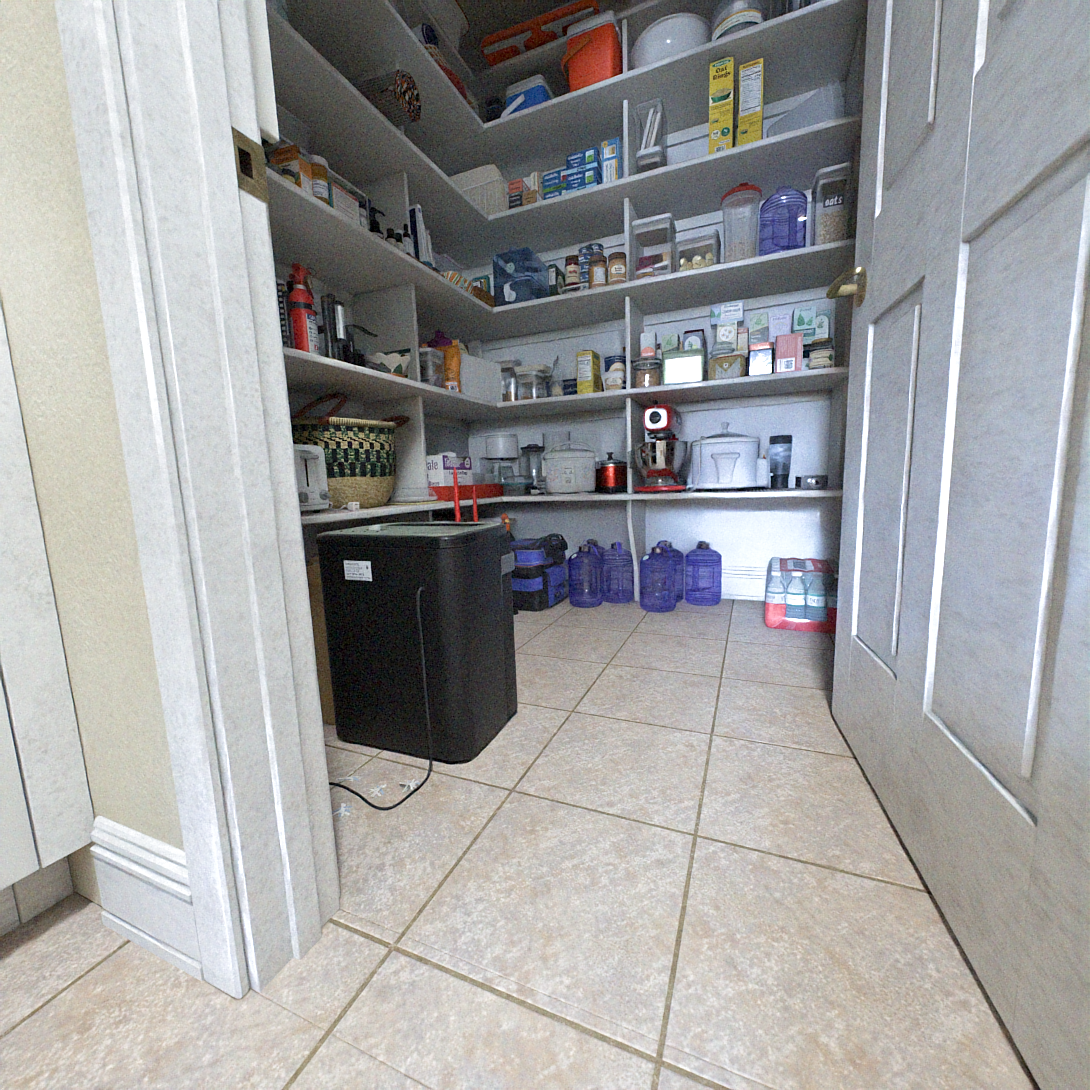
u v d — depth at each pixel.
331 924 0.646
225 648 0.514
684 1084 0.463
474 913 0.654
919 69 0.713
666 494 1.907
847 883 0.681
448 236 2.164
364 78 1.705
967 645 0.572
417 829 0.817
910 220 0.732
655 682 1.363
